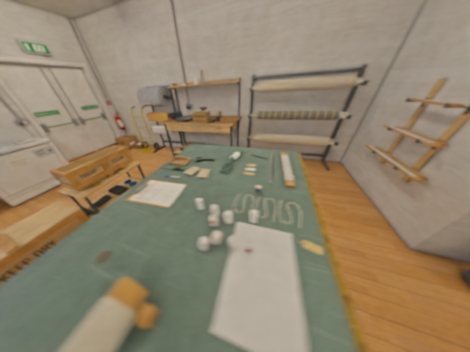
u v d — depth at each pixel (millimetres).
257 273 479
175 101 3215
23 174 2219
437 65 1327
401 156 1541
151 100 2938
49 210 1521
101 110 3747
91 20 2839
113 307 320
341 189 2080
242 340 356
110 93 3722
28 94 2594
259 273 479
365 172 2038
